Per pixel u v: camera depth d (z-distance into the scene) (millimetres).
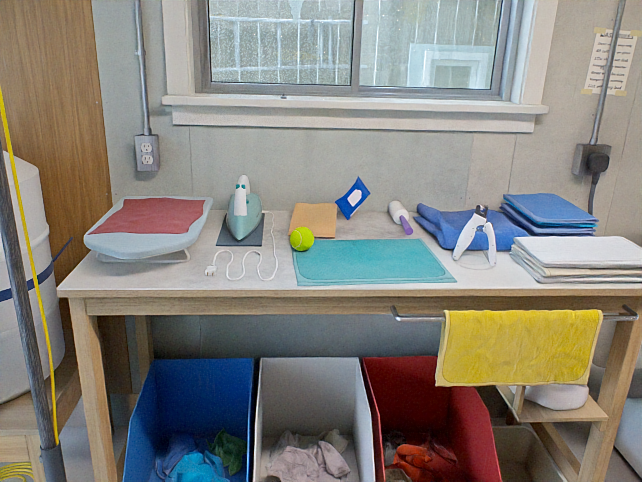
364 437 1766
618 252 1390
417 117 1758
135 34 1625
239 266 1374
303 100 1674
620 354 1456
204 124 1717
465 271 1391
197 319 1970
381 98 1802
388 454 1942
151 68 1661
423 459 1864
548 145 1838
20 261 1209
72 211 1798
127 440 1579
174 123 1709
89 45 1626
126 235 1333
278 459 1806
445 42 3993
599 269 1333
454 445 2009
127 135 1726
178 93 1677
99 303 1275
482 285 1312
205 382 1960
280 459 1802
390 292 1289
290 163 1796
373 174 1830
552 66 1747
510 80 1825
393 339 2061
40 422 1347
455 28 3981
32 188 1455
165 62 1658
